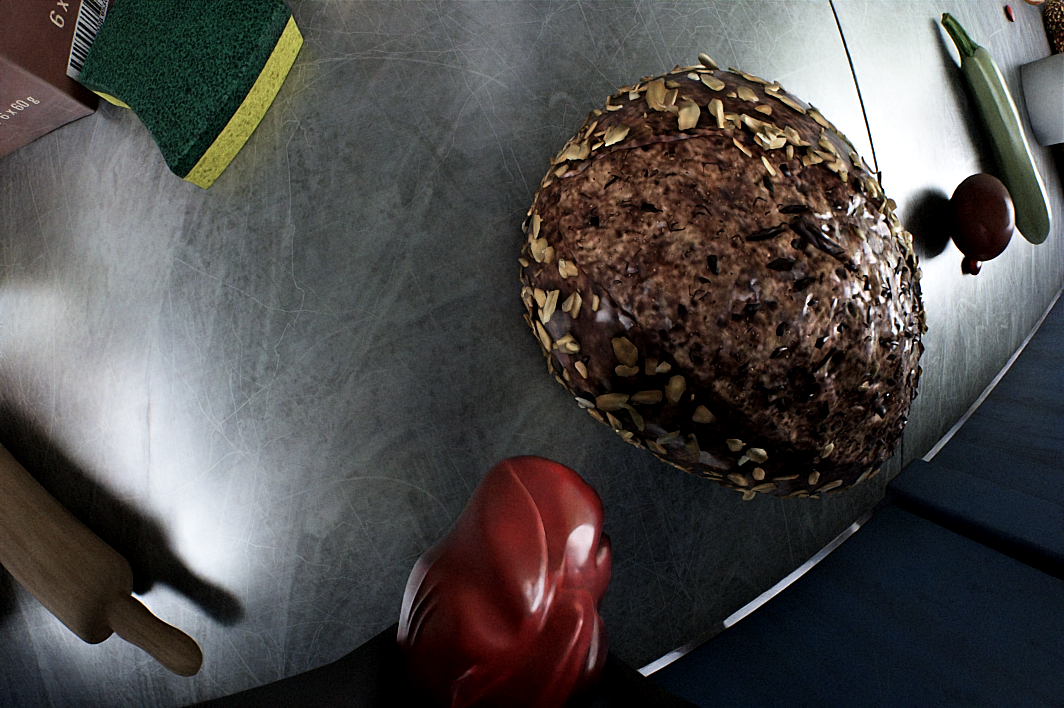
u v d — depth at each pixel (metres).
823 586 0.196
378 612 0.166
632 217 0.102
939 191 0.227
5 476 0.095
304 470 0.154
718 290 0.096
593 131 0.116
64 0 0.075
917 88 0.214
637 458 0.185
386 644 0.065
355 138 0.146
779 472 0.121
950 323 0.241
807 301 0.092
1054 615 0.089
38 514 0.101
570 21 0.158
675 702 0.053
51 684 0.123
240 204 0.138
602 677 0.070
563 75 0.160
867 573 0.187
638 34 0.165
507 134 0.158
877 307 0.094
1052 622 0.087
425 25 0.146
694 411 0.109
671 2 0.167
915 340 0.103
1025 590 0.111
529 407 0.171
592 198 0.109
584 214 0.109
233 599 0.151
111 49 0.092
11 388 0.112
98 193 0.119
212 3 0.102
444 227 0.157
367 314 0.154
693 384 0.104
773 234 0.094
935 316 0.234
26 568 0.089
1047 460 0.160
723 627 0.225
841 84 0.194
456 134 0.154
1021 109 0.279
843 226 0.092
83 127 0.112
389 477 0.162
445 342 0.162
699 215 0.095
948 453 0.232
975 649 0.109
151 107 0.102
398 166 0.151
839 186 0.092
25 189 0.105
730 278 0.094
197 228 0.134
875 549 0.199
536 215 0.118
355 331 0.154
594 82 0.163
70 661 0.127
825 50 0.190
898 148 0.211
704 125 0.098
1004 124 0.213
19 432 0.115
